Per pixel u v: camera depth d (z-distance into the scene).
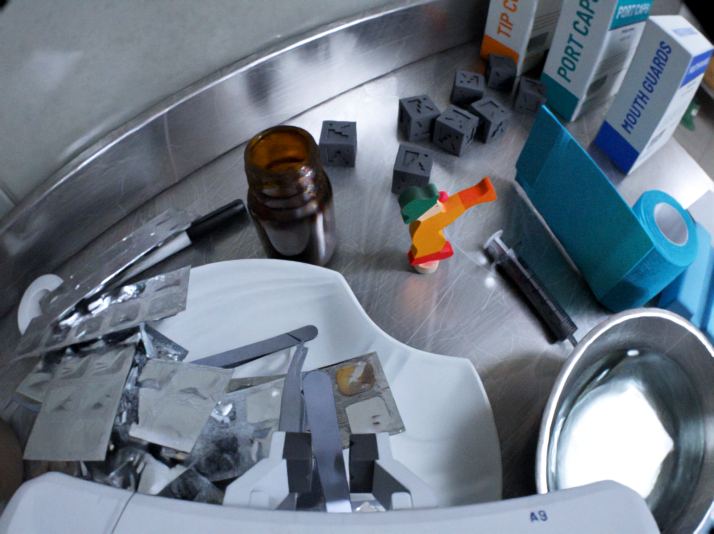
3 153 0.194
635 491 0.098
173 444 0.151
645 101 0.242
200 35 0.237
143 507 0.097
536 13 0.289
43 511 0.083
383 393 0.199
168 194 0.307
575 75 0.291
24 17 0.136
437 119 0.296
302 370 0.238
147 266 0.272
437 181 0.302
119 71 0.219
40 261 0.264
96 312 0.216
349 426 0.189
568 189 0.244
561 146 0.232
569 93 0.310
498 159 0.311
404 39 0.333
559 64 0.298
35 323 0.219
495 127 0.307
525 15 0.292
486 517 0.099
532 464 0.215
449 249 0.258
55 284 0.248
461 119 0.298
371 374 0.209
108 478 0.141
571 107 0.318
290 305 0.247
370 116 0.333
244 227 0.290
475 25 0.367
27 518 0.077
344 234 0.285
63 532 0.080
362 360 0.217
